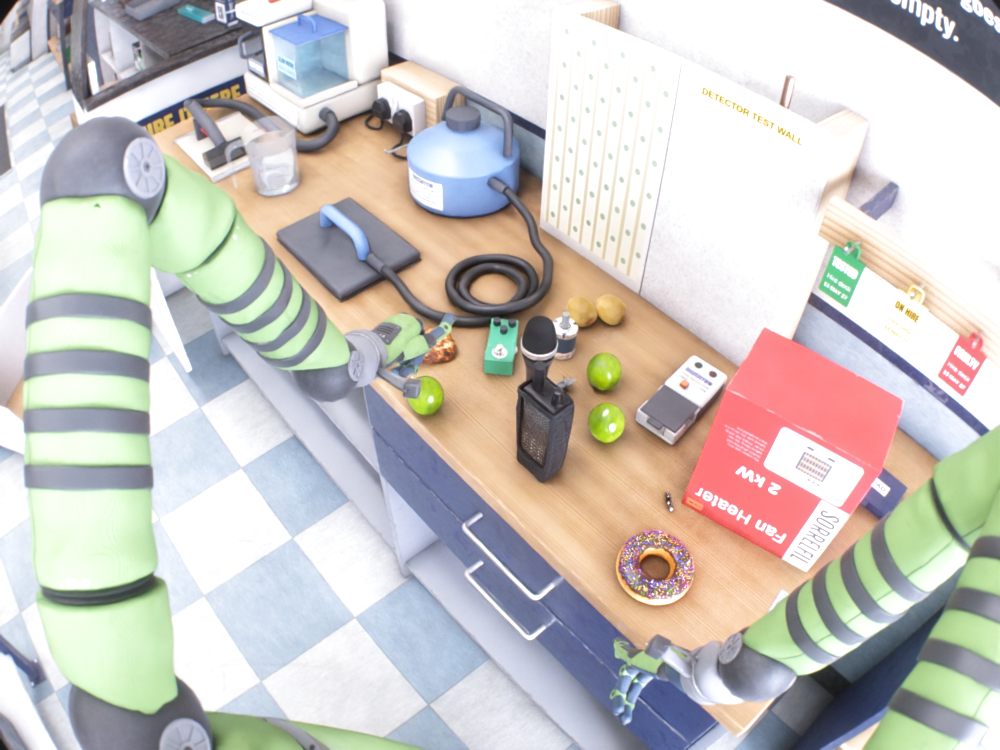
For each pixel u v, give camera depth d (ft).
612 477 3.391
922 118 2.626
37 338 1.280
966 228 2.721
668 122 3.376
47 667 5.081
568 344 3.791
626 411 3.656
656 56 3.198
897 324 2.655
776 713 5.193
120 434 1.341
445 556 5.889
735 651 1.976
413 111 5.085
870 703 3.678
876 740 1.120
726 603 2.957
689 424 3.561
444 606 5.610
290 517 6.384
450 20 4.831
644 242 3.970
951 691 1.017
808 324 3.831
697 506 3.238
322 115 5.288
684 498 3.260
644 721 3.418
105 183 1.340
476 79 4.985
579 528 3.207
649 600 2.900
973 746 0.942
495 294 4.212
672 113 3.326
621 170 3.810
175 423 7.046
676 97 3.263
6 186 10.526
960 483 1.400
